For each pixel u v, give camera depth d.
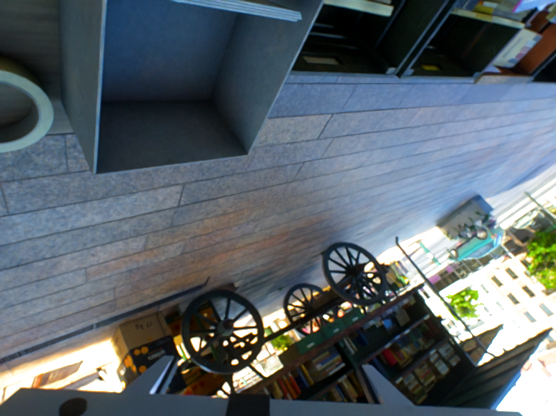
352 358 3.739
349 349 3.906
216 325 3.525
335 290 4.353
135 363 2.988
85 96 0.301
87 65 0.278
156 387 0.128
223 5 0.273
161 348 3.177
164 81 0.430
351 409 0.091
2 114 0.364
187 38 0.400
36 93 0.340
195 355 3.264
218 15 0.396
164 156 0.390
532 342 3.579
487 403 2.803
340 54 0.830
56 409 0.085
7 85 0.344
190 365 3.589
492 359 4.057
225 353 3.538
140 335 3.162
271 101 0.391
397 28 0.840
